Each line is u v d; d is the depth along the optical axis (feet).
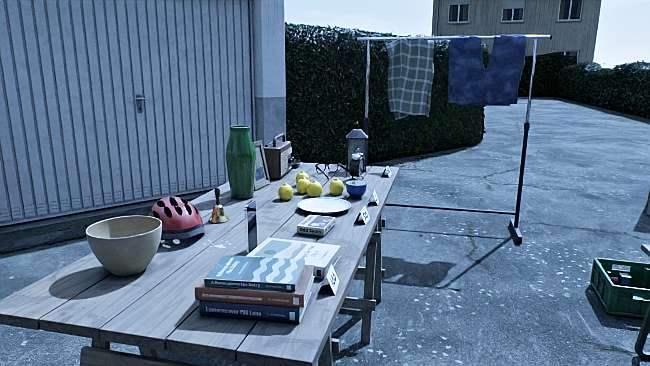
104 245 3.703
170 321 3.231
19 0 11.794
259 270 3.367
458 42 11.354
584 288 9.158
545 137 29.695
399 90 11.758
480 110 26.081
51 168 12.932
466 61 11.398
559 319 8.015
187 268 4.089
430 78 11.726
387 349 7.135
